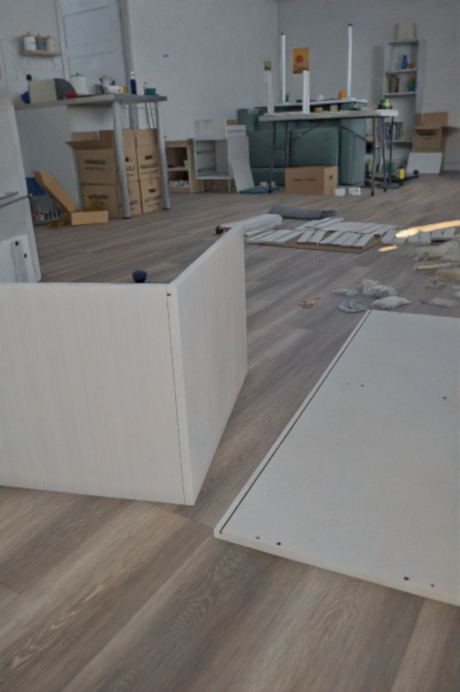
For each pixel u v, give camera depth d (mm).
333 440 1103
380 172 7520
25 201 2383
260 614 730
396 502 912
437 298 1966
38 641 702
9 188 2182
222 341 1145
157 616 734
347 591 760
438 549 805
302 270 2493
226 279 1163
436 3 6832
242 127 5706
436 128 6870
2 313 891
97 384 904
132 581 795
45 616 740
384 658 659
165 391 882
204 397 1006
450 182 5929
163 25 5941
